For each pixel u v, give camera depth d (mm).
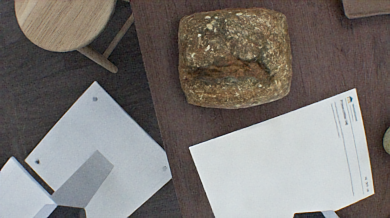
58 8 758
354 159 521
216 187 530
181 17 481
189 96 457
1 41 1207
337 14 478
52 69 1229
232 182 528
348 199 535
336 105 504
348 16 457
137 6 478
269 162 521
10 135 1281
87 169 1093
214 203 535
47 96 1249
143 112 1260
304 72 495
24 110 1260
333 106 504
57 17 762
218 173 525
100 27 765
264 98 444
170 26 484
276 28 418
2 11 1183
